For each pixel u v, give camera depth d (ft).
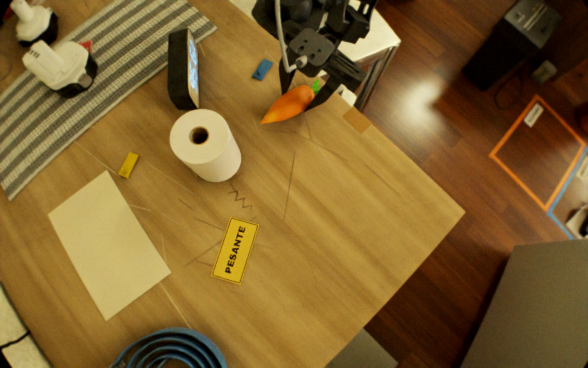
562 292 2.649
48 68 1.468
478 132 4.494
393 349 3.697
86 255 1.493
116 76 1.753
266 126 1.708
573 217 4.136
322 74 2.550
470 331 3.768
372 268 1.531
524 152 4.442
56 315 1.411
